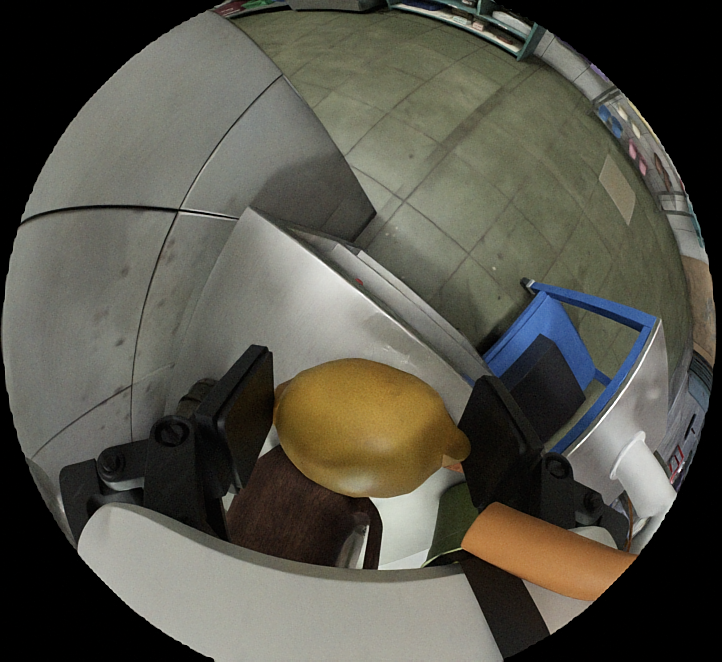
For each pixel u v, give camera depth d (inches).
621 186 22.01
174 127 3.78
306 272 9.15
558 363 23.63
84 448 5.93
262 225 8.94
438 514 9.63
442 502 10.10
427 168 31.83
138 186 4.29
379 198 34.33
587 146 22.21
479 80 23.88
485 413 2.92
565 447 11.07
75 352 4.63
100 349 6.24
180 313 11.39
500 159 28.96
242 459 2.36
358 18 19.90
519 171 28.81
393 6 14.39
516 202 30.54
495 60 20.16
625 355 31.33
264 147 8.14
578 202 27.34
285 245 9.01
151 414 13.66
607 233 27.00
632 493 5.82
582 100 16.32
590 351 33.44
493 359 28.92
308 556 5.45
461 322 36.97
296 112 7.56
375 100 29.30
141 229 5.64
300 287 9.33
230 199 9.12
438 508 10.21
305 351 9.94
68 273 3.16
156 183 4.92
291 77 28.94
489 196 31.26
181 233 7.82
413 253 35.69
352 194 21.31
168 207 6.22
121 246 5.15
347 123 31.37
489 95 24.84
